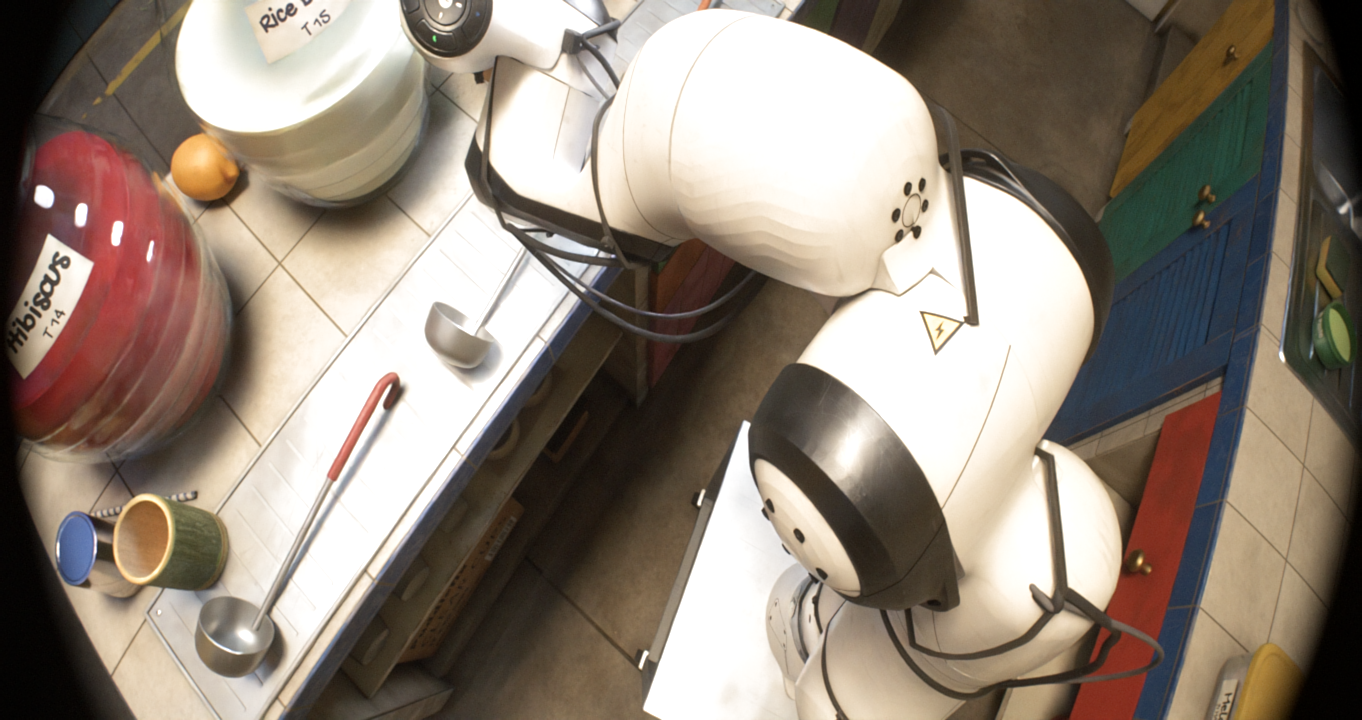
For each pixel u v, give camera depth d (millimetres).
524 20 449
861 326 269
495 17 430
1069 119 2140
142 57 1929
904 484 234
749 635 836
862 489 234
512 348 739
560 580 1515
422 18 420
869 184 247
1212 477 840
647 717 1431
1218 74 1498
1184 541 836
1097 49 2278
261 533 645
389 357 723
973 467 245
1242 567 760
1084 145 2107
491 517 1105
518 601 1491
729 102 276
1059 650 293
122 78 1895
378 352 724
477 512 1105
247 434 681
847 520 236
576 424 1369
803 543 258
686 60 303
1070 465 296
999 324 256
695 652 824
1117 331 1411
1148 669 358
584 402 1480
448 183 808
